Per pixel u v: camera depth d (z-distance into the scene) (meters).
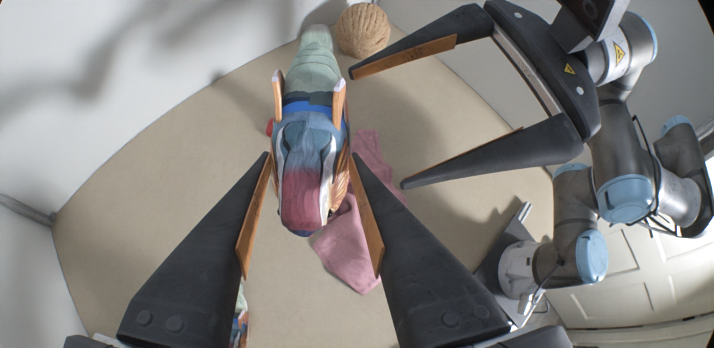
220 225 0.083
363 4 0.551
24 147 0.216
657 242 0.552
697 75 0.130
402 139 0.570
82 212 0.389
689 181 0.122
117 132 0.426
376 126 0.573
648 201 0.122
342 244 0.441
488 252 0.479
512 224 0.505
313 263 0.448
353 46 0.556
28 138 0.218
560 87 0.126
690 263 0.373
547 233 0.542
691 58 0.128
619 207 0.146
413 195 0.524
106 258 0.372
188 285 0.058
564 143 0.121
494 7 0.150
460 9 0.161
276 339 0.388
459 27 0.156
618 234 0.751
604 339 0.893
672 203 0.127
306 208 0.129
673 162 0.165
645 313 0.652
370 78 0.626
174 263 0.064
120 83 0.356
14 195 0.223
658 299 0.564
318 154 0.140
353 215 0.413
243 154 0.503
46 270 0.271
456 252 0.492
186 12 0.362
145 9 0.290
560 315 1.311
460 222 0.518
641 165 0.133
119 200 0.421
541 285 0.350
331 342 0.400
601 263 0.274
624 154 0.147
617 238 0.759
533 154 0.125
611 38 0.110
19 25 0.094
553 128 0.125
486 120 0.639
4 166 0.178
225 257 0.072
